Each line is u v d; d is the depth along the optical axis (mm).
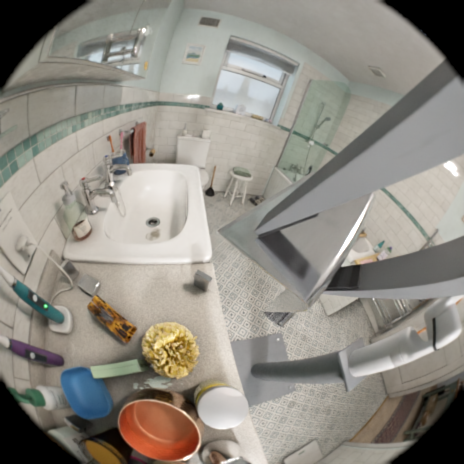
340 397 643
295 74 1180
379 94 856
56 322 138
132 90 518
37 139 102
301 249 63
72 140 239
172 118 1369
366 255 1191
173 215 683
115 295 268
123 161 550
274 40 805
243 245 71
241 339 978
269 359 890
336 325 1188
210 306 323
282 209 55
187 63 925
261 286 1346
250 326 1065
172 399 133
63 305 189
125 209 581
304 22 395
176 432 109
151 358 191
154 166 693
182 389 184
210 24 585
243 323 1071
